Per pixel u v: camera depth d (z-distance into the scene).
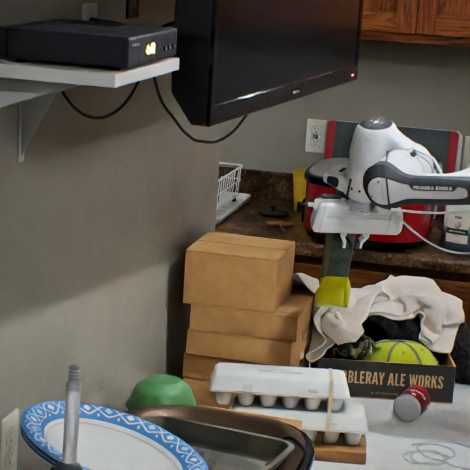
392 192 2.873
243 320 3.219
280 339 3.208
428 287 3.554
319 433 3.067
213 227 3.641
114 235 2.826
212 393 3.269
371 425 3.222
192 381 3.275
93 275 2.724
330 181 3.069
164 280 3.233
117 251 2.857
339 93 4.778
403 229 4.147
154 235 3.109
